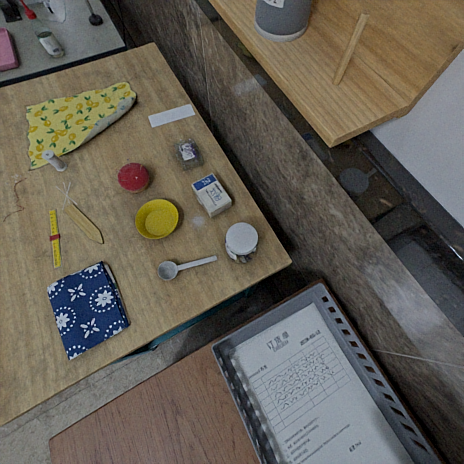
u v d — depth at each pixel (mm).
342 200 397
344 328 500
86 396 1129
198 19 589
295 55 271
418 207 271
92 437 470
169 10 750
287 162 506
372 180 308
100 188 634
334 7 272
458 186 252
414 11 212
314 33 284
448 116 233
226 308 1266
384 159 294
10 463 1054
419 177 283
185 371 508
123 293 536
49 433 1085
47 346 499
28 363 489
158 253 569
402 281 355
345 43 278
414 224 281
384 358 503
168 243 578
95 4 952
